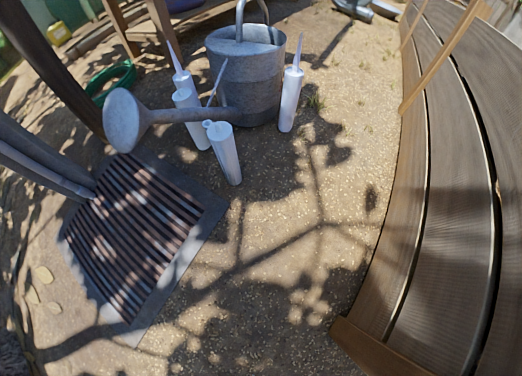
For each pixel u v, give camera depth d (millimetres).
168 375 289
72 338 288
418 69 568
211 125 326
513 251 79
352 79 731
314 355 323
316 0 1406
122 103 164
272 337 349
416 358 125
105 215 468
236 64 377
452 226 203
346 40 929
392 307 240
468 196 189
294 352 330
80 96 383
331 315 367
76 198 443
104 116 179
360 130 599
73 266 391
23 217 447
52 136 640
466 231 168
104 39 1186
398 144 578
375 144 575
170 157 556
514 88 105
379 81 741
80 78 870
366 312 299
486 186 154
